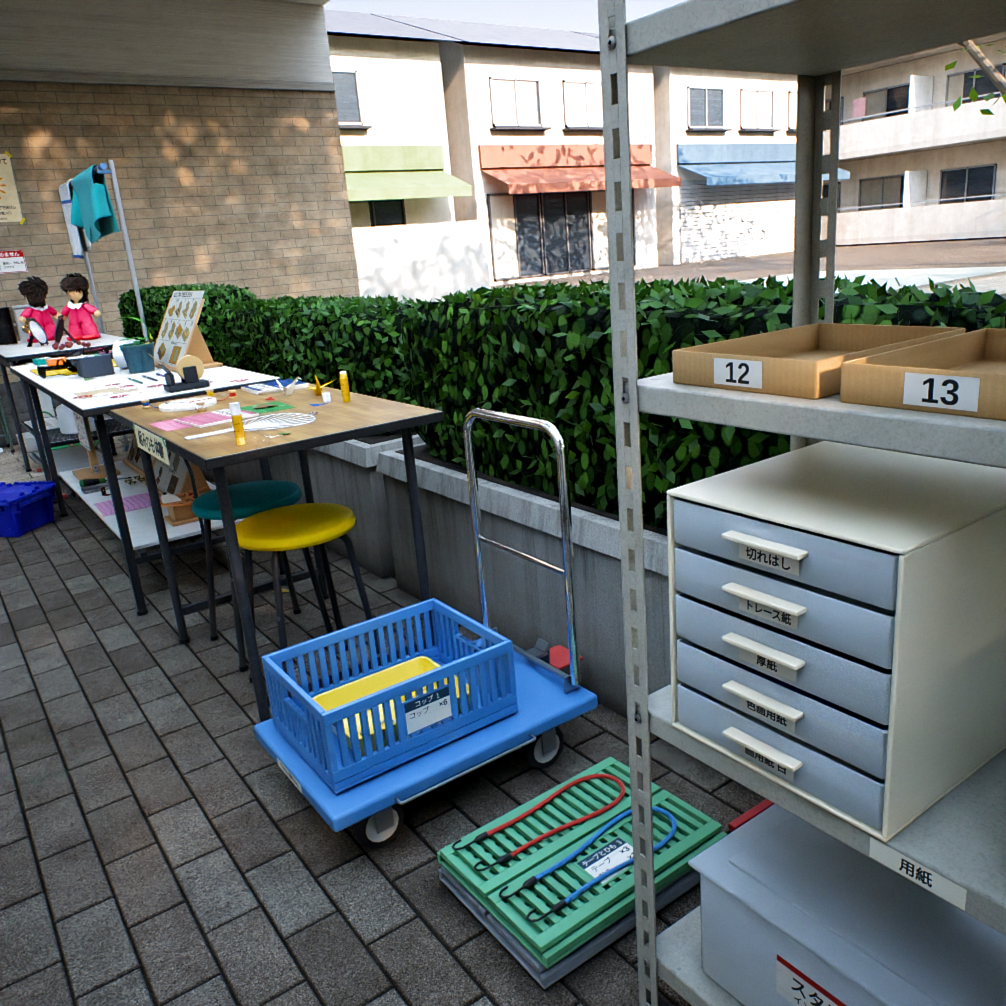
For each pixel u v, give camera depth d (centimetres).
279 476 350.2
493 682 164.7
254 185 642.1
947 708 80.1
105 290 597.2
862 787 79.1
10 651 255.5
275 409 214.9
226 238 637.9
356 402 215.8
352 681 179.7
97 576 313.3
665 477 173.0
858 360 74.7
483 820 163.0
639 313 169.7
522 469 215.0
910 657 73.9
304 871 153.4
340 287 697.8
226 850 161.0
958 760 83.9
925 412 68.3
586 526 187.4
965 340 84.7
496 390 215.9
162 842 164.3
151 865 158.2
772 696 85.6
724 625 88.8
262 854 158.7
